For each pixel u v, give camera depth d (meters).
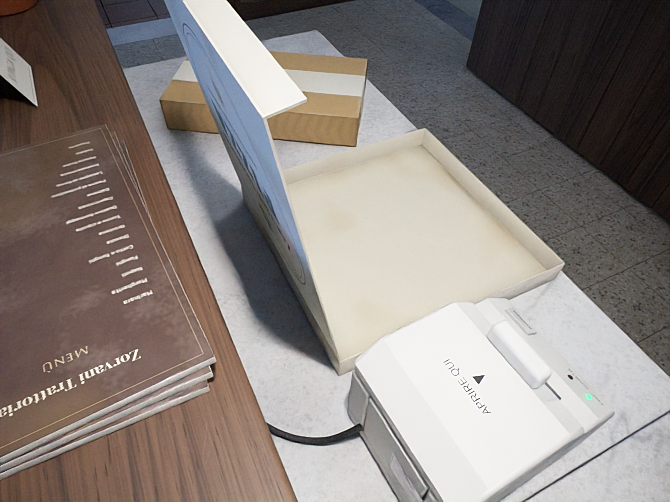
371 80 2.726
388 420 0.401
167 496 0.291
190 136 0.837
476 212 0.724
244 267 0.649
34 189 0.430
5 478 0.296
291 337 0.580
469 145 2.349
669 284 1.810
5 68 0.537
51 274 0.368
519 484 0.433
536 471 0.424
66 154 0.463
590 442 0.505
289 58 0.903
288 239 0.423
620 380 0.552
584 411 0.411
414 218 0.713
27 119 0.539
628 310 1.729
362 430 0.488
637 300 1.759
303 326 0.591
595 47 2.040
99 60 0.627
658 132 1.917
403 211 0.723
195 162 0.792
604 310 1.727
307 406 0.525
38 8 0.724
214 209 0.721
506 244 0.683
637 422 0.520
